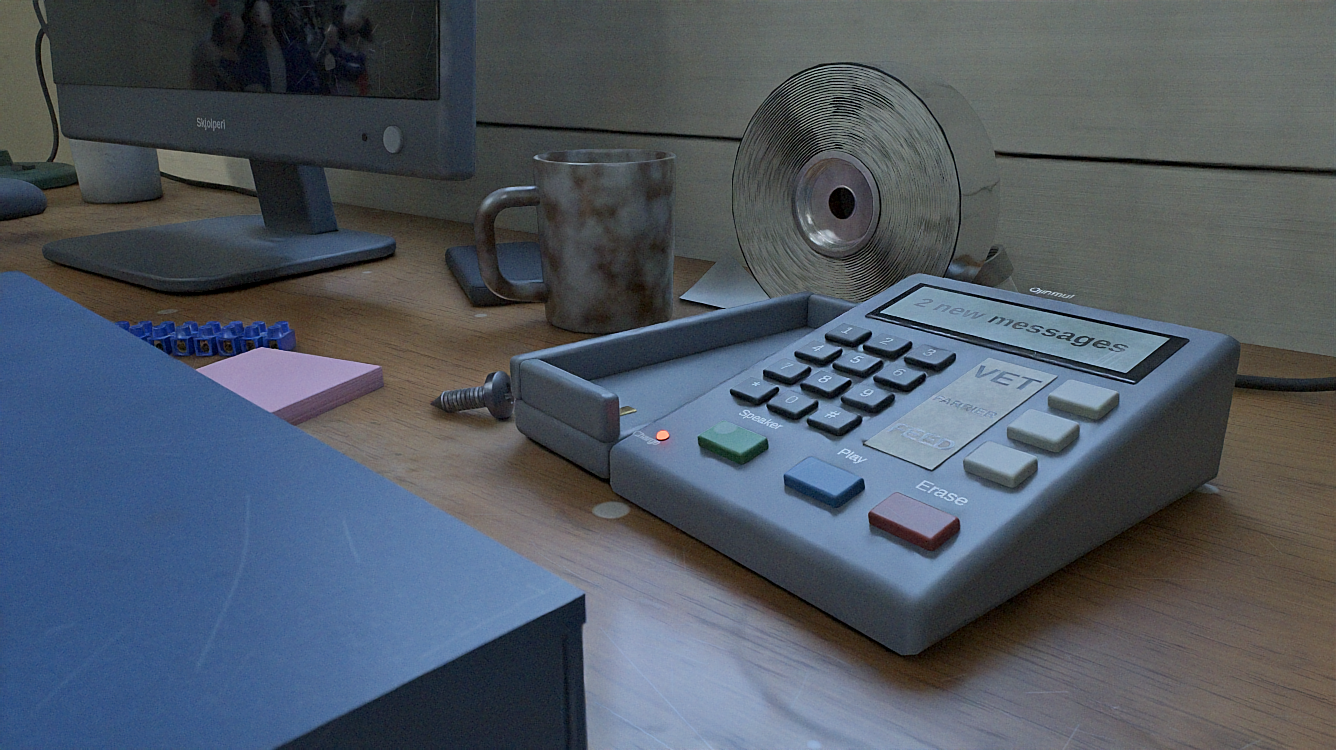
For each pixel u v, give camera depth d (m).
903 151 0.477
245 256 0.682
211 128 0.716
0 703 0.095
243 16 0.667
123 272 0.649
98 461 0.150
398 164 0.597
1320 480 0.351
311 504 0.135
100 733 0.091
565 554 0.304
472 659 0.103
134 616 0.109
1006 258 0.524
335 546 0.124
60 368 0.194
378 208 1.061
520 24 0.856
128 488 0.141
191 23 0.707
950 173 0.460
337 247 0.711
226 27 0.681
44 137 1.435
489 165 0.930
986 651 0.254
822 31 0.676
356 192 1.080
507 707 0.108
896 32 0.643
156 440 0.158
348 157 0.625
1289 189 0.529
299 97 0.646
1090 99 0.579
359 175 1.068
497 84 0.893
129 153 0.996
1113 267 0.595
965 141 0.469
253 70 0.670
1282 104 0.520
